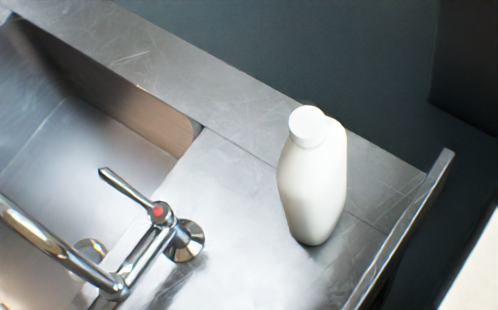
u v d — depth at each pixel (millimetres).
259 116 899
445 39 1483
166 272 825
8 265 1152
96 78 1067
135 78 955
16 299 1122
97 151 1224
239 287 804
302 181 640
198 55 956
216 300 801
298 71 1906
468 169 1706
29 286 1129
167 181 878
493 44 1379
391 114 1806
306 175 636
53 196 1197
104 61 977
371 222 814
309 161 627
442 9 1392
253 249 822
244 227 836
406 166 839
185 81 940
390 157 847
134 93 992
